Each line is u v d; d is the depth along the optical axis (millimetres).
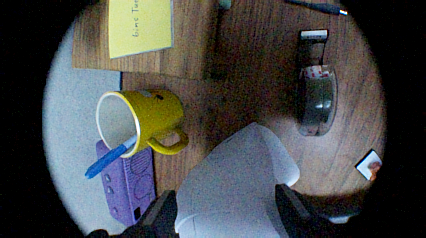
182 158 262
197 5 100
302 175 194
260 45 181
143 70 130
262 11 171
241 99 203
